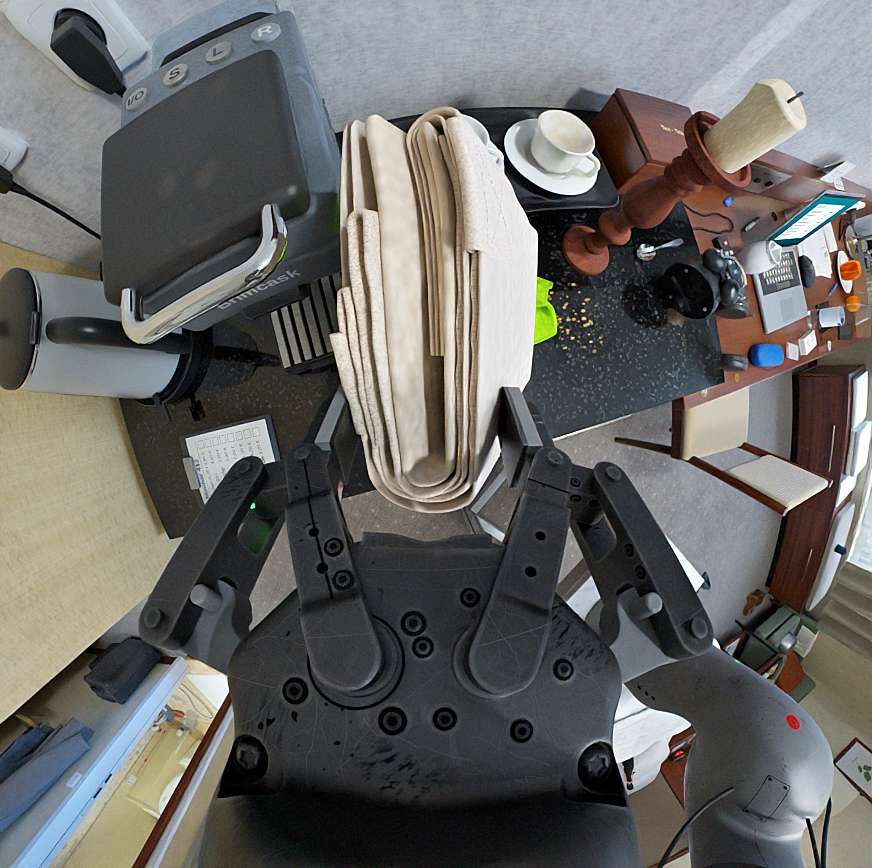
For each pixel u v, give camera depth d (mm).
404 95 237
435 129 59
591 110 270
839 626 899
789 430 1336
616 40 142
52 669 137
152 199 72
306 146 90
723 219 399
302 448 82
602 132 255
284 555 1316
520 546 56
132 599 286
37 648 132
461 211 66
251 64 60
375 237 71
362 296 82
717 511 1405
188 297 81
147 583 325
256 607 1377
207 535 60
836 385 900
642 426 1266
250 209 79
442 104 262
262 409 346
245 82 62
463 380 91
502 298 93
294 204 84
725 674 220
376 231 70
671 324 343
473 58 187
